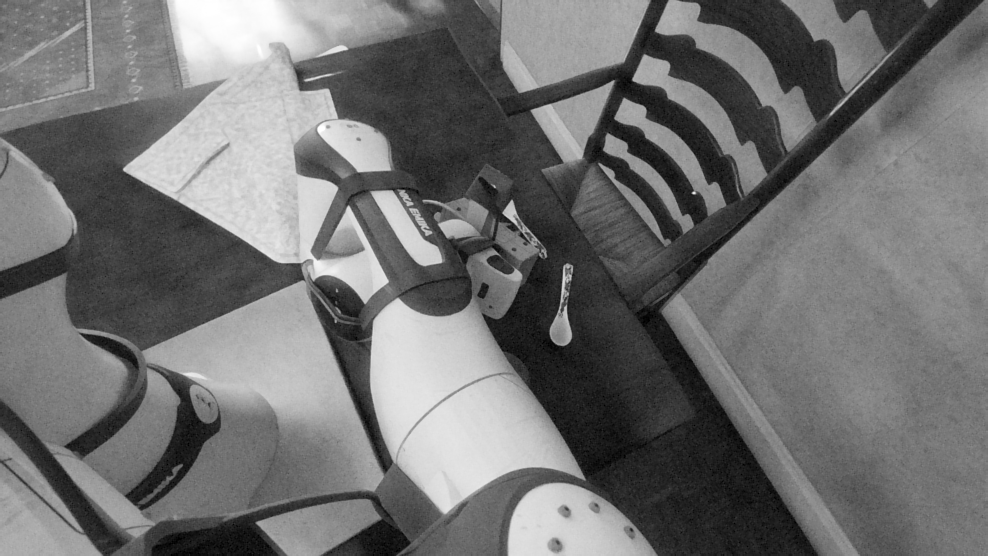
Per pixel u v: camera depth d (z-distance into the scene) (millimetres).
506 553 127
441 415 257
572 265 582
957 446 696
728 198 776
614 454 470
